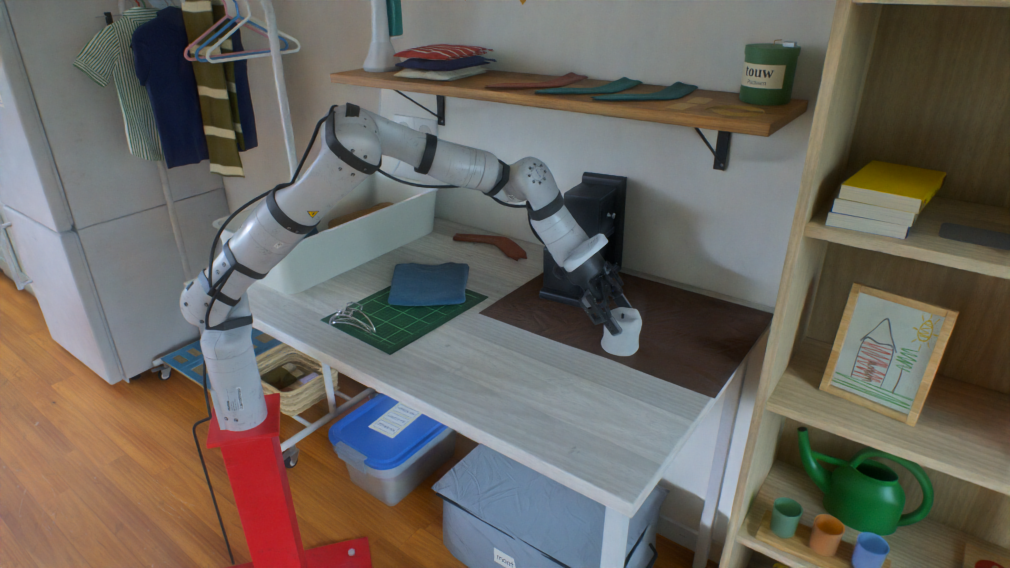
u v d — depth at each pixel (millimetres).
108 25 1867
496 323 1326
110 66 1897
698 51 1265
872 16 994
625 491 893
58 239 2186
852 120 1094
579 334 1278
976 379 1160
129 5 2154
